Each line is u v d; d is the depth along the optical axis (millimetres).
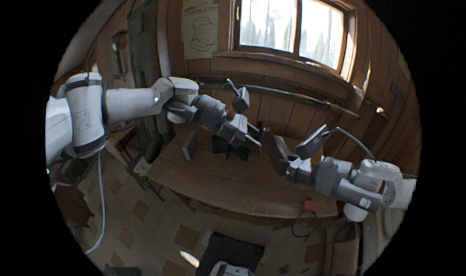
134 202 913
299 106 577
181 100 262
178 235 768
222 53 456
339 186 127
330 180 161
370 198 66
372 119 399
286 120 657
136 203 913
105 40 365
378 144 460
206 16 355
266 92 562
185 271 468
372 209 54
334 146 520
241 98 218
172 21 376
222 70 538
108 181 986
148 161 687
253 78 532
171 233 767
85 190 636
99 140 97
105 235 376
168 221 863
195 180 468
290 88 510
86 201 520
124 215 732
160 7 287
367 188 88
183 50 508
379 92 258
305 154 181
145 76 461
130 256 368
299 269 447
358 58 246
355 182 115
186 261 562
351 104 378
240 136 280
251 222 755
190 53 512
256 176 500
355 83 335
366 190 81
